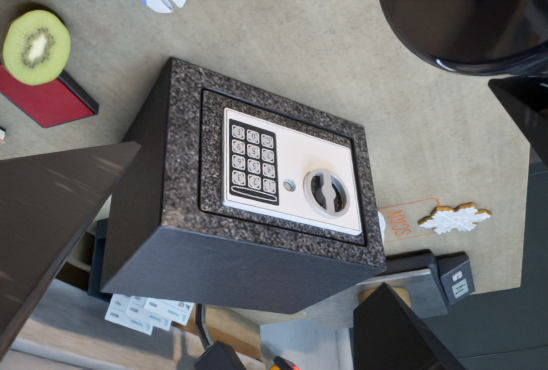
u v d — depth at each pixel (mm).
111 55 460
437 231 821
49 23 405
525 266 2020
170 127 427
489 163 658
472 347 1966
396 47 469
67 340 655
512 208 778
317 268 477
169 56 464
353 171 531
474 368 1931
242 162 446
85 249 765
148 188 430
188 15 425
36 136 561
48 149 584
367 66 489
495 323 1972
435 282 930
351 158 538
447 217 775
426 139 603
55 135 561
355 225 488
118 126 552
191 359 925
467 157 643
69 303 673
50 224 53
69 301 674
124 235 466
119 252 468
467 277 978
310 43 459
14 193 54
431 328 2052
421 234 849
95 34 437
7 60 389
